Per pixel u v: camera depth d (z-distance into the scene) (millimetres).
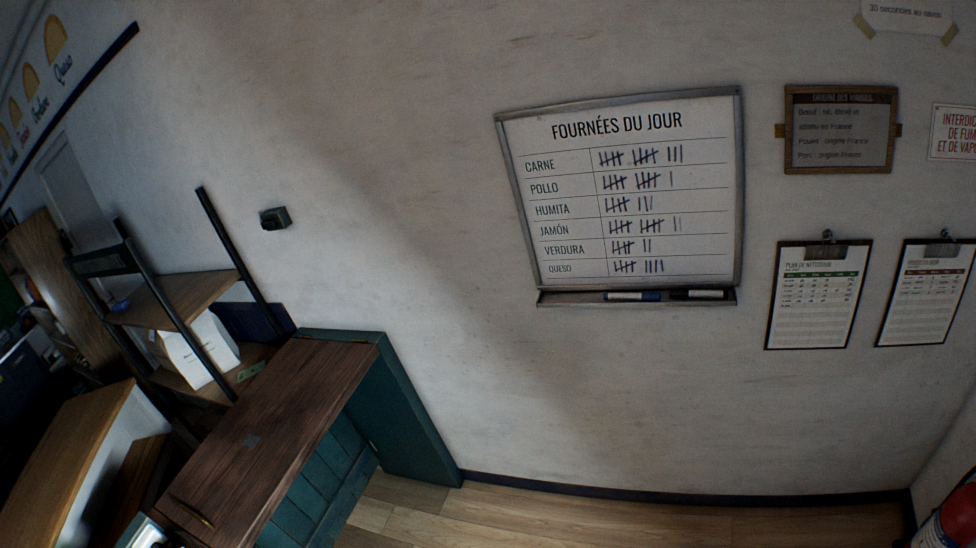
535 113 855
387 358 1444
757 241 865
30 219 1906
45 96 1372
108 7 983
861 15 533
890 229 727
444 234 1126
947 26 458
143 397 1659
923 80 540
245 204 1306
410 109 945
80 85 1216
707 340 1059
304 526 1478
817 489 1269
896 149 637
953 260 683
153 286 1145
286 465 1038
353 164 1083
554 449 1551
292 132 1080
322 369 1348
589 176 907
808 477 1245
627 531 1517
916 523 1006
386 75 911
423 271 1226
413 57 868
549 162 917
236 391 1528
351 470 1737
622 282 1035
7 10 908
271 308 1592
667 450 1366
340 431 1719
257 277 1517
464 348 1365
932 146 594
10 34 1089
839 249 786
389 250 1220
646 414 1291
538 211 996
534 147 907
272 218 1242
